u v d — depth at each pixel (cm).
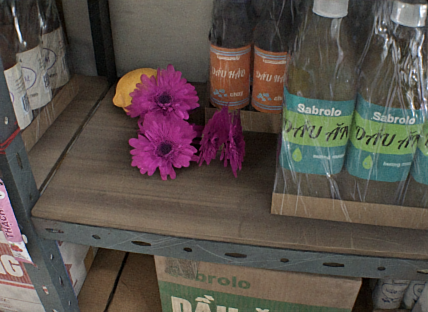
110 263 101.2
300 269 56.1
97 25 80.5
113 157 66.8
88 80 85.1
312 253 54.1
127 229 56.8
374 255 53.3
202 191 61.2
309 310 66.9
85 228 57.6
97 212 57.9
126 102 71.8
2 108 49.9
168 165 62.5
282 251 54.6
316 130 49.4
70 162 65.9
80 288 94.8
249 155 67.3
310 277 62.5
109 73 82.7
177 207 58.8
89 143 69.5
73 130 72.2
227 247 55.5
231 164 61.2
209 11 76.7
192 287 69.0
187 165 63.1
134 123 73.7
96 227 57.1
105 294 94.5
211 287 67.9
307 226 56.1
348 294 63.3
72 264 89.4
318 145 50.5
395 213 54.5
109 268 100.1
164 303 73.5
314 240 54.3
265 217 57.4
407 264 53.1
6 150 51.6
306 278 62.8
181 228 55.9
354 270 54.9
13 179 53.9
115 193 60.8
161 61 83.9
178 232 55.6
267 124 70.8
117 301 93.2
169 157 62.8
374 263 53.7
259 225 56.3
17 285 81.5
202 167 65.1
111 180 62.8
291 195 55.5
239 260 56.7
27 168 57.0
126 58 84.5
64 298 70.9
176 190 61.3
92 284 96.5
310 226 56.1
